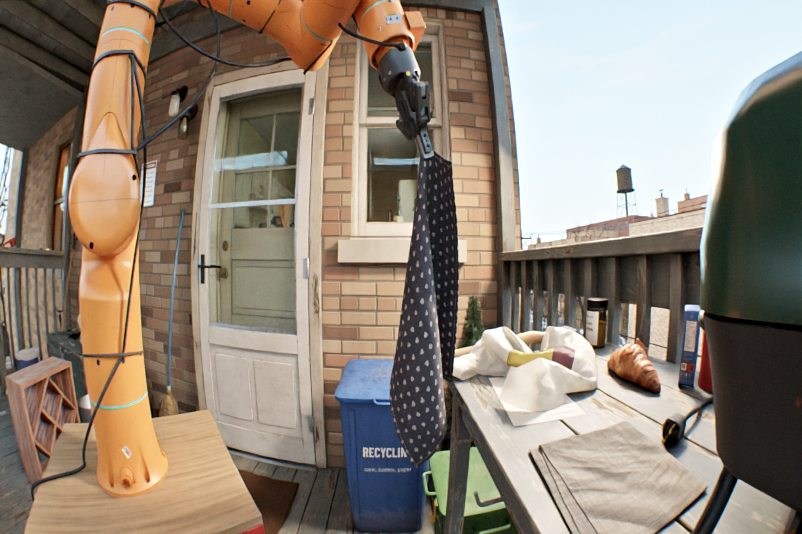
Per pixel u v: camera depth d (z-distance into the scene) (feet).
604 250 2.116
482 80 5.353
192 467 1.166
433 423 1.362
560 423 1.016
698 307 0.833
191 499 0.942
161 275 5.119
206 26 5.188
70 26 2.937
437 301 1.709
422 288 1.427
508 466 0.830
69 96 4.546
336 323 5.153
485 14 5.098
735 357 0.181
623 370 1.194
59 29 2.571
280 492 4.028
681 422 0.562
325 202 5.222
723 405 0.200
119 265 0.963
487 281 5.226
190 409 5.023
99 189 0.692
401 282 5.204
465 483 1.810
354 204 5.343
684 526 0.274
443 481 2.623
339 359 5.129
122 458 0.775
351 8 1.445
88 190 0.645
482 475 2.618
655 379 0.962
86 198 0.638
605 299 1.874
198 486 1.047
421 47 6.206
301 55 1.673
